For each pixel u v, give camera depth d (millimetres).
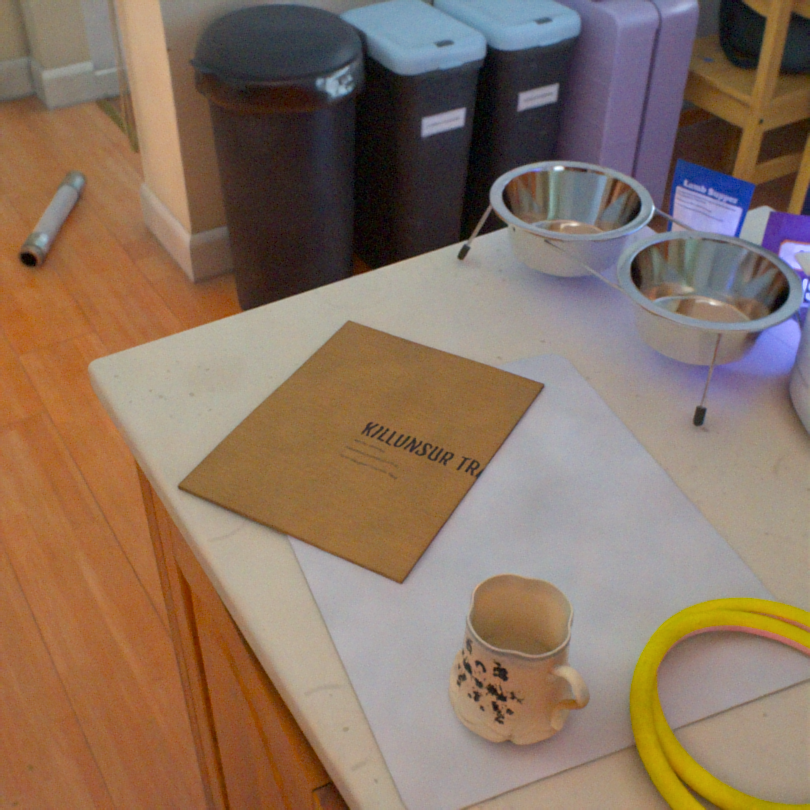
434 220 2614
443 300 1093
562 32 2460
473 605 658
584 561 812
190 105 2504
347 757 684
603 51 2522
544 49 2460
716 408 958
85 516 2119
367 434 920
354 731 698
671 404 962
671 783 650
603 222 1142
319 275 2535
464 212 2842
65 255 2888
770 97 2602
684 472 892
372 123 2516
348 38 2256
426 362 1002
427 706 711
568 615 658
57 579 1991
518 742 671
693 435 929
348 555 811
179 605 1115
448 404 952
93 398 2409
